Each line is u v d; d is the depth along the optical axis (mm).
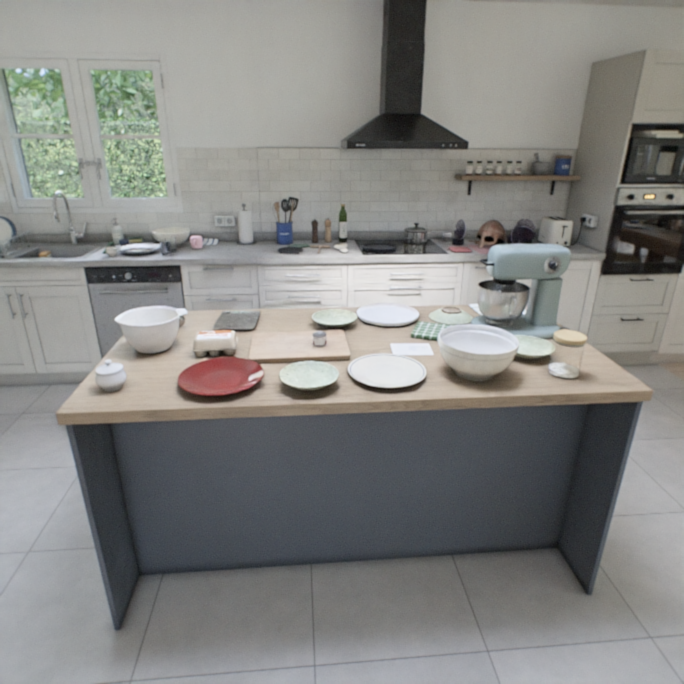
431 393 1553
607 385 1611
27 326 3315
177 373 1672
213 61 3352
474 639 1770
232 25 3284
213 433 1798
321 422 1821
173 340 1846
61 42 3235
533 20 3431
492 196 3855
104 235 3694
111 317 3344
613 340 3760
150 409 1452
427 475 1956
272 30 3315
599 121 3494
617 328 3724
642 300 3654
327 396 1531
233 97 3444
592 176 3595
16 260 3156
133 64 3318
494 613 1867
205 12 3244
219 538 1982
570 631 1801
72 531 2239
